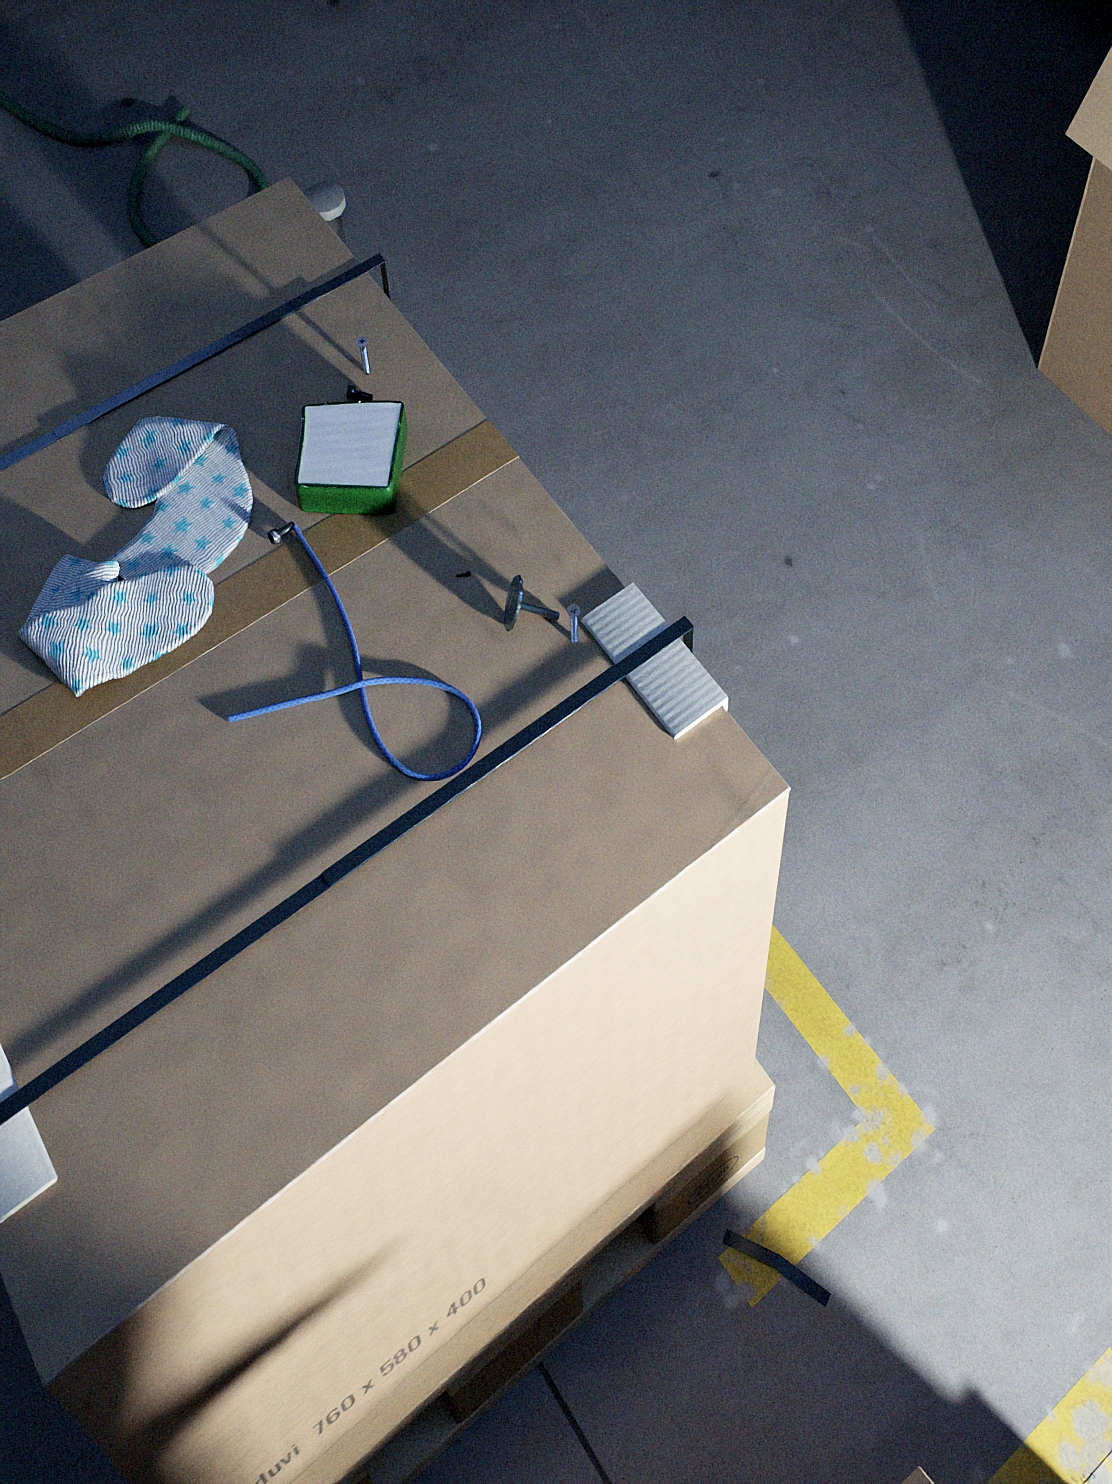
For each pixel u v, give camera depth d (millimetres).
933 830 1672
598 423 2022
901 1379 1373
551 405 2042
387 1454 1329
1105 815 1678
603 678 1097
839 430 2002
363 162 2331
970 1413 1357
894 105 2369
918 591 1853
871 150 2312
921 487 1944
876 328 2104
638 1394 1370
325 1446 1206
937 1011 1558
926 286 2147
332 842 1037
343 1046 957
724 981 1188
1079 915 1614
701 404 2035
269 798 1057
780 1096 1513
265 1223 919
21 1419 1376
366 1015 967
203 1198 908
